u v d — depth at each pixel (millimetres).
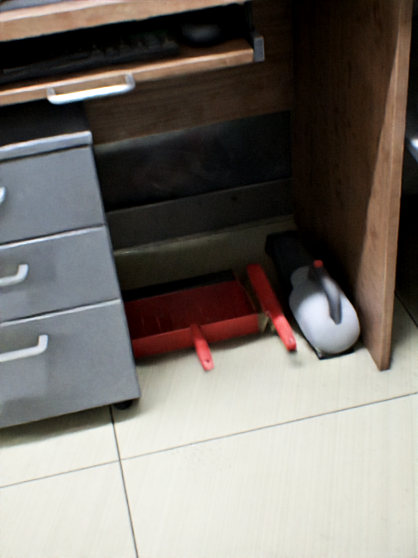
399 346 1554
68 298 1263
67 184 1146
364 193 1380
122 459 1401
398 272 1728
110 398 1408
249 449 1391
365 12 1209
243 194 1870
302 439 1398
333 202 1565
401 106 1177
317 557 1219
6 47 1107
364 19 1218
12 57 1078
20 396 1361
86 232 1199
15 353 1267
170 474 1364
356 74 1299
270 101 1679
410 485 1305
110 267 1245
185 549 1249
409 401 1444
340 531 1250
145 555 1247
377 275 1401
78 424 1471
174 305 1701
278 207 1912
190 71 1069
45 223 1175
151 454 1401
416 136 1288
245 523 1276
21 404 1372
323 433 1404
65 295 1258
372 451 1365
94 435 1447
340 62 1362
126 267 1827
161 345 1586
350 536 1242
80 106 1168
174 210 1856
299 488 1319
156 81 1601
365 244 1430
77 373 1358
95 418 1478
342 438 1392
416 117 1336
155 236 1887
